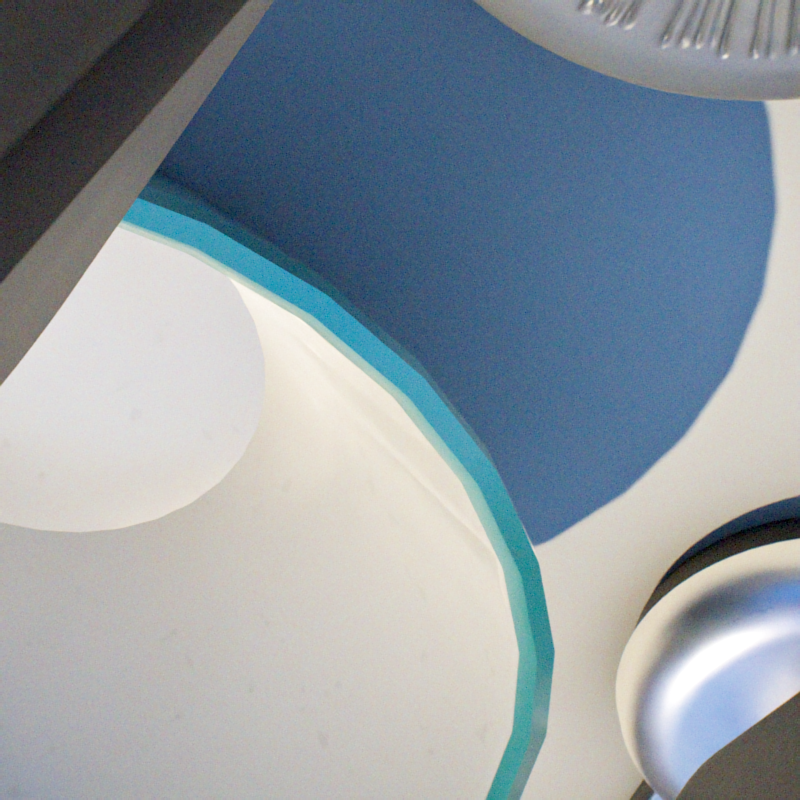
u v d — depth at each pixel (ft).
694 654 0.853
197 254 0.567
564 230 0.795
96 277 0.800
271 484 0.830
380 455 0.717
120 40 0.176
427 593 0.722
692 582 0.866
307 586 0.806
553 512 0.885
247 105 0.773
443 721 0.726
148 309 0.808
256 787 0.803
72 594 0.873
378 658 0.762
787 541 0.851
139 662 0.852
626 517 0.884
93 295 0.806
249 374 0.823
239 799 0.806
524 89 0.758
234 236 0.569
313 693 0.794
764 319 0.813
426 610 0.727
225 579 0.844
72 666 0.859
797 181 0.772
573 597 0.916
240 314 0.805
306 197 0.796
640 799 0.981
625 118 0.762
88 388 0.835
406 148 0.778
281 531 0.823
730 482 0.867
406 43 0.750
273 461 0.829
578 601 0.917
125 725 0.842
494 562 0.645
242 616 0.832
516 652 0.659
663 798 0.916
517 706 0.670
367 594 0.768
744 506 0.874
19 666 0.860
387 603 0.754
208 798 0.814
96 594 0.871
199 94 0.230
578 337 0.826
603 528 0.889
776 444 0.852
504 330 0.827
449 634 0.713
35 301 0.208
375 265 0.813
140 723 0.840
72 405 0.841
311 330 0.672
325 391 0.750
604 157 0.773
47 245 0.166
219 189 0.797
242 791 0.806
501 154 0.776
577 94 0.757
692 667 0.855
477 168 0.781
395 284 0.818
